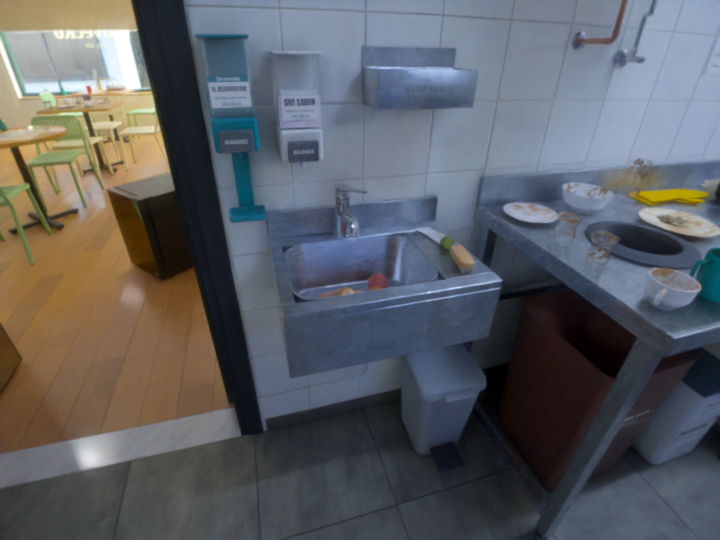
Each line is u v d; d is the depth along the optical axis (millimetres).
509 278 1427
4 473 1277
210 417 1510
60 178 4207
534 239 1000
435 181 1122
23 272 2443
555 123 1140
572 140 1190
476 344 1570
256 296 1144
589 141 1211
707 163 1400
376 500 1240
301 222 1044
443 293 840
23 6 5168
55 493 1227
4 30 5225
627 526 1167
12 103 5720
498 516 1198
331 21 837
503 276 1411
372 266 1114
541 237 1012
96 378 1672
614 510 1211
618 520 1184
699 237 1032
